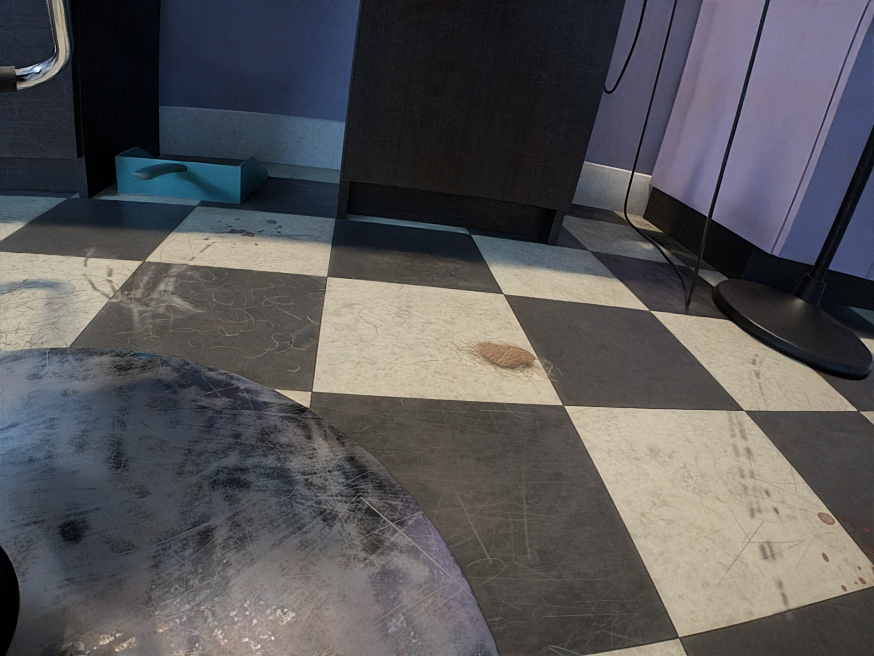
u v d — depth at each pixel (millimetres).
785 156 782
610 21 671
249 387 382
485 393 459
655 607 283
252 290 555
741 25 869
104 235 621
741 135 895
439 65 686
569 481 375
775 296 785
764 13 500
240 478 290
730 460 426
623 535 334
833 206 761
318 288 586
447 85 703
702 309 753
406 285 634
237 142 1060
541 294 683
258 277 585
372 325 532
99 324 444
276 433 338
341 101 1058
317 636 215
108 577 198
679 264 948
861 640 262
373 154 746
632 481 385
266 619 214
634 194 1242
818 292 703
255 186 889
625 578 301
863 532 356
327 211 842
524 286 698
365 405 415
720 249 961
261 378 421
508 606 274
